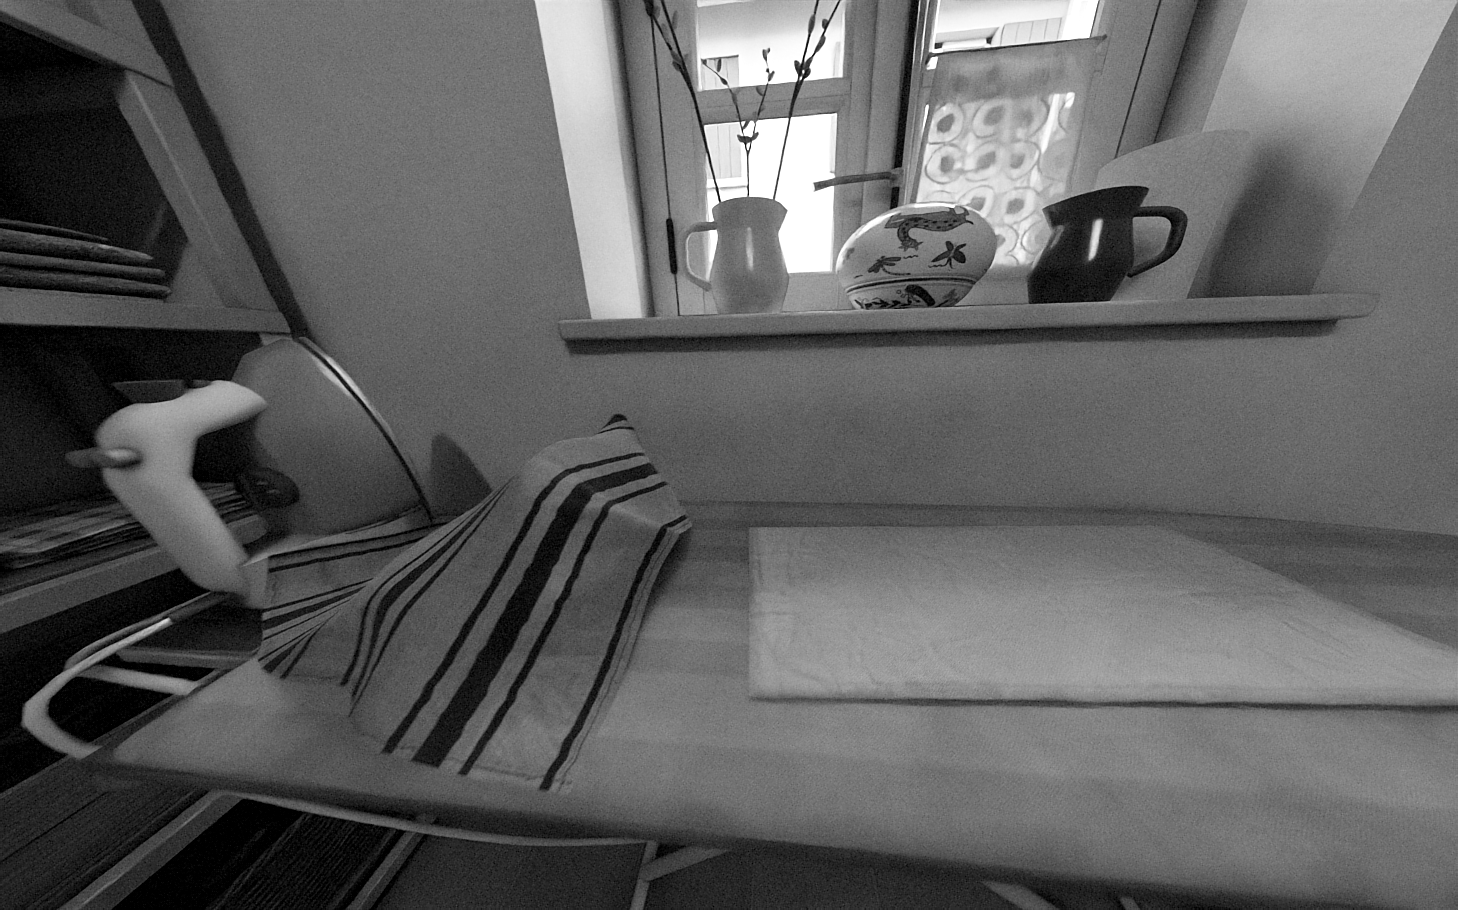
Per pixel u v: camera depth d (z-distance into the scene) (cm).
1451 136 34.8
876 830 15.4
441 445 58.8
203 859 54.7
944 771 17.2
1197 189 42.8
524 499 23.8
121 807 38.9
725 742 18.6
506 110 41.2
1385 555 32.9
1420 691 20.1
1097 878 14.2
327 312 52.2
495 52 39.3
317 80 41.8
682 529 31.1
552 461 26.3
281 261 50.1
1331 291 40.2
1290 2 41.9
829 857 15.5
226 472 65.3
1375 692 20.0
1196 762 17.2
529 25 38.2
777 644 24.2
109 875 36.5
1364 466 46.6
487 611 21.1
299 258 49.7
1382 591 28.3
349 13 39.3
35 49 36.0
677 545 37.4
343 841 59.0
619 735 19.1
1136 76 54.1
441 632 20.5
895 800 16.2
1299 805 15.6
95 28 35.0
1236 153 41.8
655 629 26.2
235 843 56.6
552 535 23.6
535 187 43.8
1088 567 31.7
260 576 29.8
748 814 16.0
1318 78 39.8
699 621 26.9
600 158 51.4
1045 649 23.3
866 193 61.6
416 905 61.3
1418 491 47.1
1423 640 23.4
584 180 47.1
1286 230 42.2
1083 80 52.9
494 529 23.4
